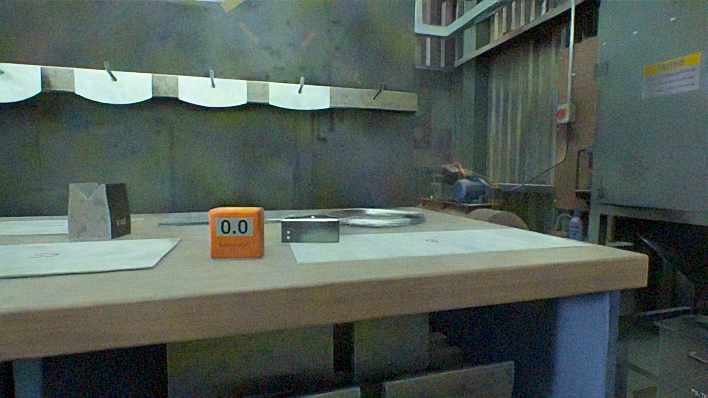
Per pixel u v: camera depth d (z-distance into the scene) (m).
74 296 0.276
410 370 0.691
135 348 0.521
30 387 0.285
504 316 0.639
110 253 0.407
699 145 1.285
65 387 0.322
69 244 0.457
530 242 0.493
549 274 0.385
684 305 1.943
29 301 0.265
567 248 0.461
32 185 0.781
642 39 1.463
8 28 0.749
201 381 0.580
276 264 0.376
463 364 0.704
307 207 0.952
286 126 0.924
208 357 0.580
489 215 2.845
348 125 0.969
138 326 0.276
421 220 0.661
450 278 0.351
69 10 0.777
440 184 3.556
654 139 1.426
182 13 0.839
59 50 0.777
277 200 0.930
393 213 0.790
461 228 0.628
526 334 0.589
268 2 0.891
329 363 0.639
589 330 0.479
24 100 0.766
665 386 1.407
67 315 0.262
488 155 3.930
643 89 1.462
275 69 0.905
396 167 1.017
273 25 0.898
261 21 0.889
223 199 0.893
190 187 0.870
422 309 0.345
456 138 4.219
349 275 0.336
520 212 3.484
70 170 0.798
